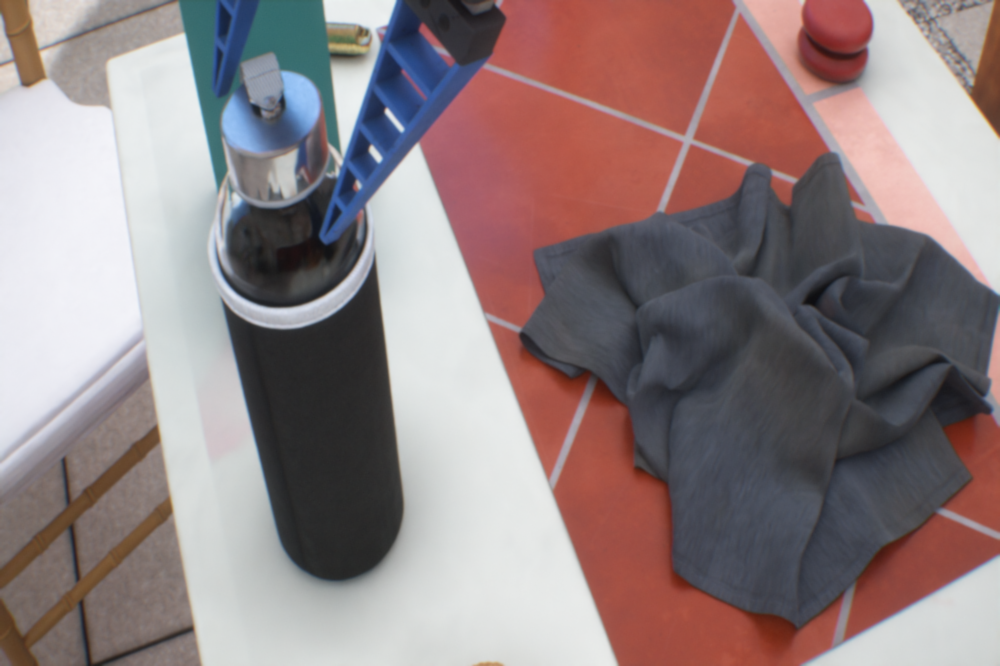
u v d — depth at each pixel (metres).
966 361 0.660
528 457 0.636
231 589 0.595
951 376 0.626
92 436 1.575
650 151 0.759
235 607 0.589
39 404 1.037
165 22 2.065
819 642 0.570
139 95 0.805
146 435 1.214
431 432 0.646
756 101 0.784
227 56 0.458
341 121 0.783
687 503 0.595
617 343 0.661
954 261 0.689
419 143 0.769
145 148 0.775
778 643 0.570
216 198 0.747
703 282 0.631
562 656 0.572
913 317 0.675
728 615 0.580
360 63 0.815
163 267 0.716
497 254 0.713
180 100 0.800
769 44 0.817
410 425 0.648
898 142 0.764
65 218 1.158
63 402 1.045
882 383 0.634
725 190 0.739
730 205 0.729
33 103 1.263
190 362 0.675
